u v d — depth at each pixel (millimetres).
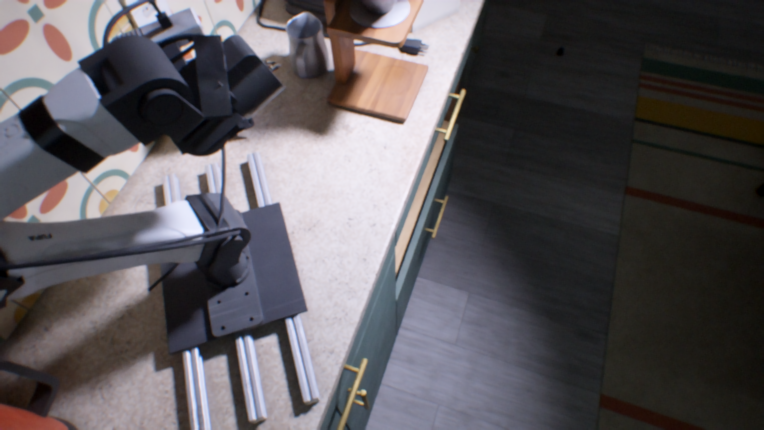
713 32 2305
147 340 720
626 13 2391
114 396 681
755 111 2050
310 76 980
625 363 1542
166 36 531
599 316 1625
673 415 1464
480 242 1776
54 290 764
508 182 1907
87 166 438
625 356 1553
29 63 640
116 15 457
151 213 584
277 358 701
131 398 679
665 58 2222
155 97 416
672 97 2102
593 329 1603
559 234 1785
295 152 891
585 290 1673
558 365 1548
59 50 675
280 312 708
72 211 769
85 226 528
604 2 2438
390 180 854
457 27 1053
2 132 407
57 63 677
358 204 831
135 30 531
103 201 824
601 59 2237
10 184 413
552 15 2400
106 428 660
